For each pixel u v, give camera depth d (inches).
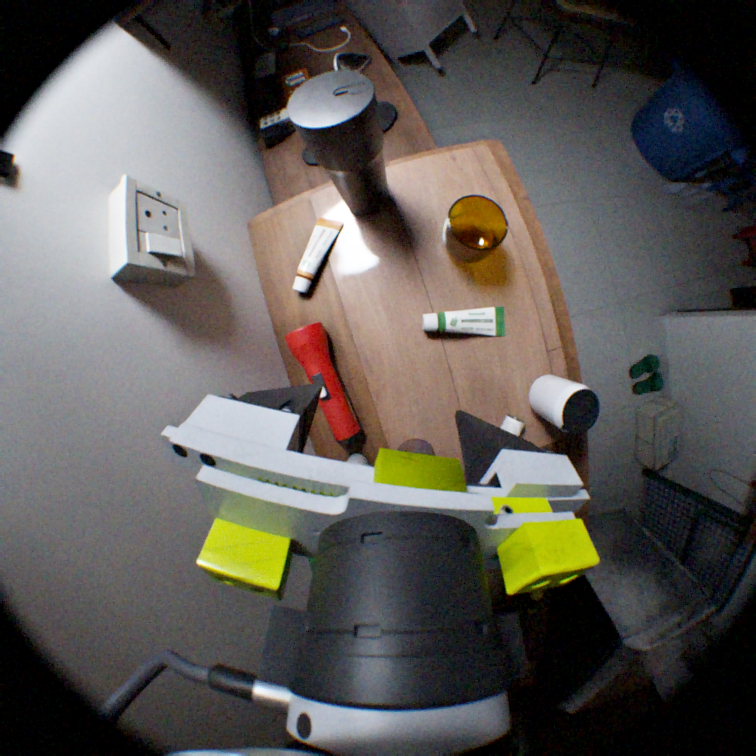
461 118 42.10
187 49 8.56
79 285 4.82
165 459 6.95
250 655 6.09
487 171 13.62
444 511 2.79
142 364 6.98
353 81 6.19
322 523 3.02
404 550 2.37
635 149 35.34
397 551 2.36
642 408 43.76
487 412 15.83
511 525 3.10
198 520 7.30
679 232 36.95
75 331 4.66
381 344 16.12
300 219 15.75
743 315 18.57
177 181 9.46
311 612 2.15
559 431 15.33
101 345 5.51
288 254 16.18
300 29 16.09
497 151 13.44
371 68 16.97
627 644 16.67
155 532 5.56
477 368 15.56
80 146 3.92
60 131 2.91
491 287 14.77
